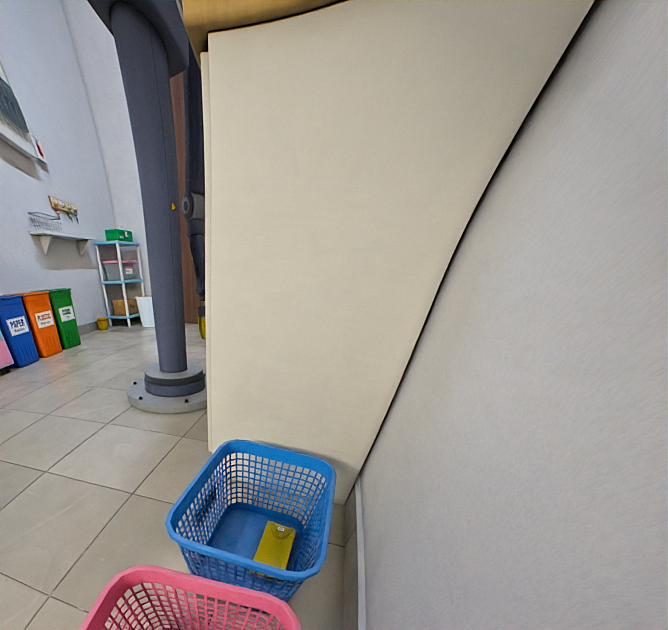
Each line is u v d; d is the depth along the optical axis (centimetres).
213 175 38.2
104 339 240.0
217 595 39.8
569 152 23.1
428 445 39.7
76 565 64.5
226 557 42.0
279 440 76.0
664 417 12.2
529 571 17.7
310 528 64.1
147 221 82.3
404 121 30.7
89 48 181.4
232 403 71.7
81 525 73.7
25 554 65.4
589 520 14.1
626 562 12.0
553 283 19.9
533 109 30.4
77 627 53.9
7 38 154.8
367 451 70.4
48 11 170.9
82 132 192.0
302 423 70.3
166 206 78.9
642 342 13.8
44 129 170.6
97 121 198.2
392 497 50.4
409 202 34.8
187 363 139.3
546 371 19.1
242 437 78.8
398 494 47.8
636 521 12.1
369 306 47.2
